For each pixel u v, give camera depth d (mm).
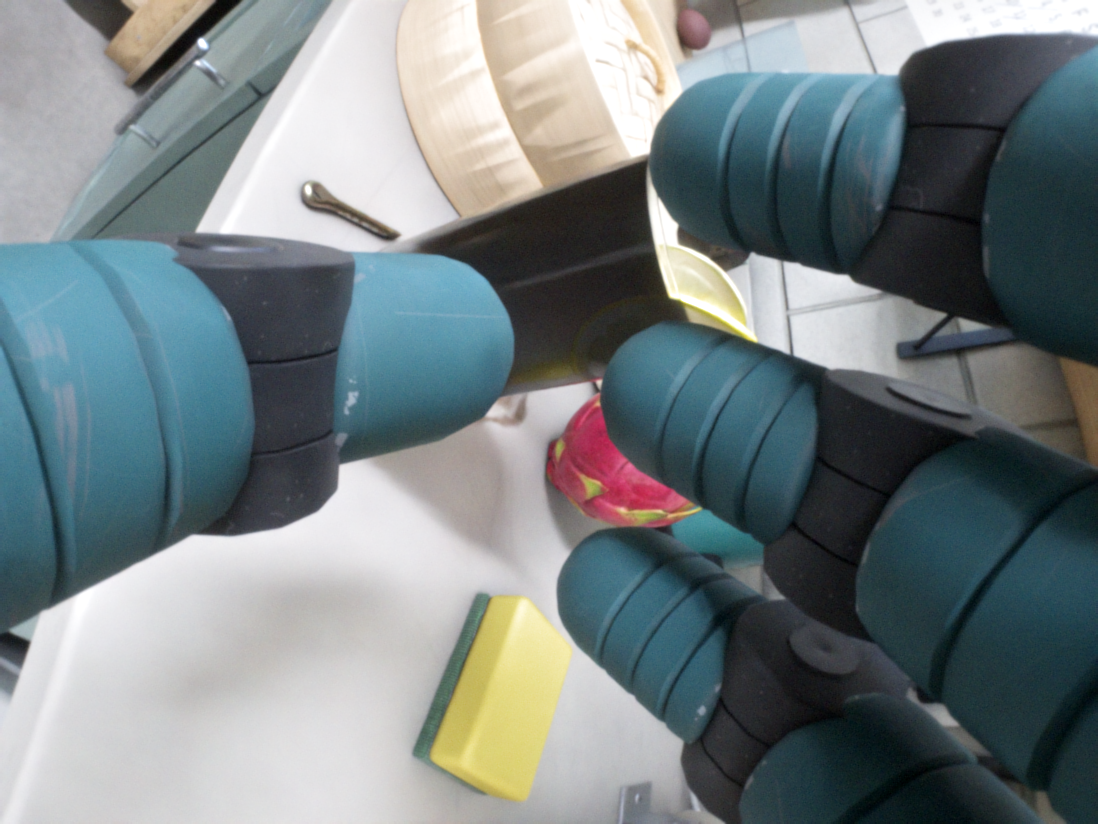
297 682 213
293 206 241
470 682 270
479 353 87
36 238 859
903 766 57
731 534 457
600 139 284
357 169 275
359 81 282
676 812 512
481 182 319
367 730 237
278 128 238
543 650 299
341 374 72
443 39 289
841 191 59
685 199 77
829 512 63
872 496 59
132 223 601
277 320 61
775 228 70
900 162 54
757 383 73
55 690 143
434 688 275
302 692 214
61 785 139
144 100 483
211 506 57
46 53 881
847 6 921
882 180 55
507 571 337
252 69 442
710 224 78
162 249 55
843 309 705
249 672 197
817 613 64
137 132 520
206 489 54
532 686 286
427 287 82
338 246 261
